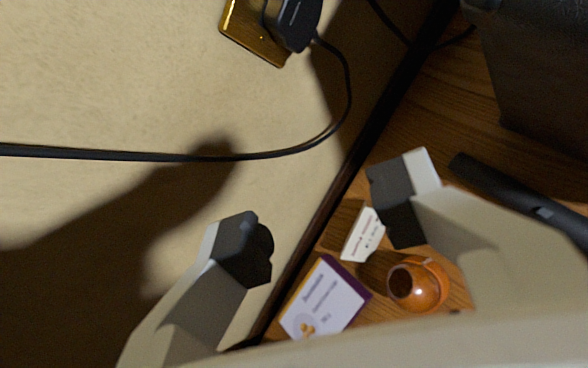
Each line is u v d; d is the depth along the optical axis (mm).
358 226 531
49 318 330
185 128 312
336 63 421
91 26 225
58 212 276
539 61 200
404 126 550
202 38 278
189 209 375
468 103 501
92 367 414
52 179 259
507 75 252
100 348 404
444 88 519
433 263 508
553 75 209
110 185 292
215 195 392
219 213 417
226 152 366
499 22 182
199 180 360
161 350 72
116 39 238
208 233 97
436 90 525
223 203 411
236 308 95
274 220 528
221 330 92
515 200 438
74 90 237
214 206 402
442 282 479
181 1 254
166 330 75
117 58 244
